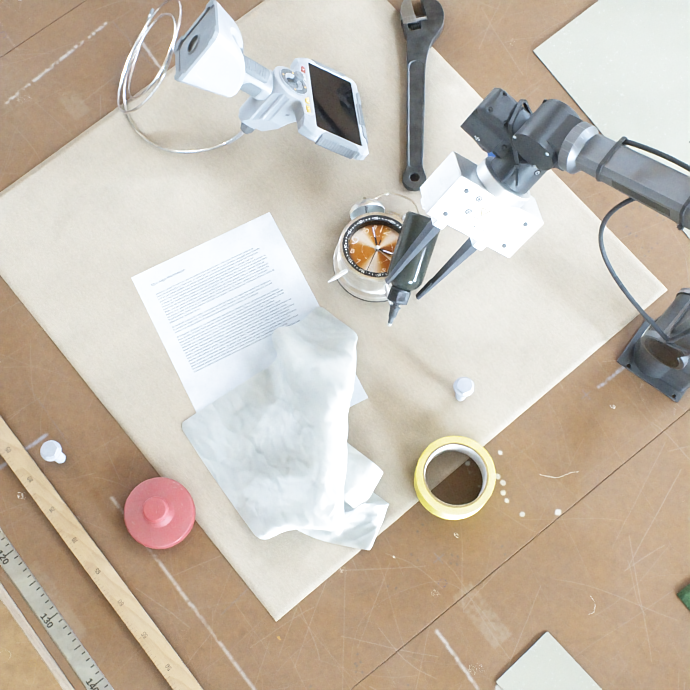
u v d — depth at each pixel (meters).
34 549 1.483
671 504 1.491
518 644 1.444
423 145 1.623
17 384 1.545
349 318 1.565
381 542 1.481
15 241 1.601
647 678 1.431
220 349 1.554
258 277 1.582
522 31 1.687
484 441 1.515
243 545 1.481
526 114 1.306
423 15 1.681
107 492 1.503
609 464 1.507
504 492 1.498
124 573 1.473
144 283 1.581
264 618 1.456
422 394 1.534
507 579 1.467
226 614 1.458
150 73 1.673
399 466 1.507
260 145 1.638
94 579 1.464
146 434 1.523
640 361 1.519
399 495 1.497
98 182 1.625
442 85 1.662
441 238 1.596
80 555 1.472
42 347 1.559
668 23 1.685
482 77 1.666
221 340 1.557
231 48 1.456
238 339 1.558
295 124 1.647
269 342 1.556
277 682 1.434
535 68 1.669
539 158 1.268
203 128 1.646
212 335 1.560
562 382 1.538
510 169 1.328
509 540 1.480
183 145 1.639
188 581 1.470
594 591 1.461
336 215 1.607
